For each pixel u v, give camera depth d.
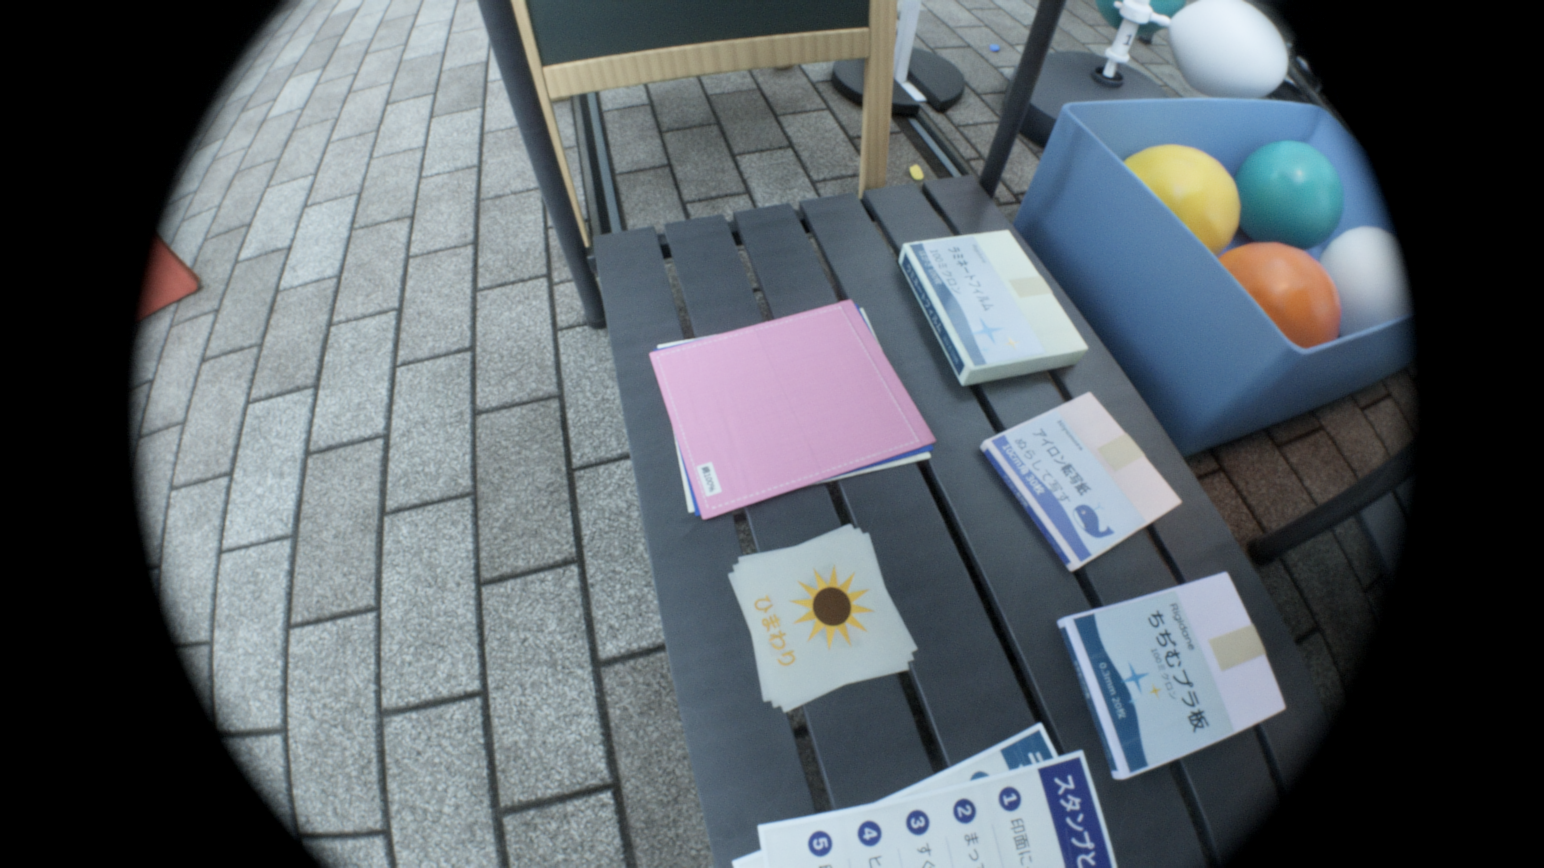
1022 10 1.265
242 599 0.486
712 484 0.433
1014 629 0.385
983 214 0.627
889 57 0.673
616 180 0.842
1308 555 0.536
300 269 0.733
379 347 0.658
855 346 0.511
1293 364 0.442
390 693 0.453
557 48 0.574
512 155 0.874
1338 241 0.632
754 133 0.912
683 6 0.581
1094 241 0.631
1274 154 0.680
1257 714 0.337
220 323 0.678
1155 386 0.594
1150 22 0.852
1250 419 0.550
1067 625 0.375
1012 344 0.492
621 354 0.507
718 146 0.890
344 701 0.445
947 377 0.502
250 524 0.529
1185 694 0.348
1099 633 0.371
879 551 0.414
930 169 0.870
